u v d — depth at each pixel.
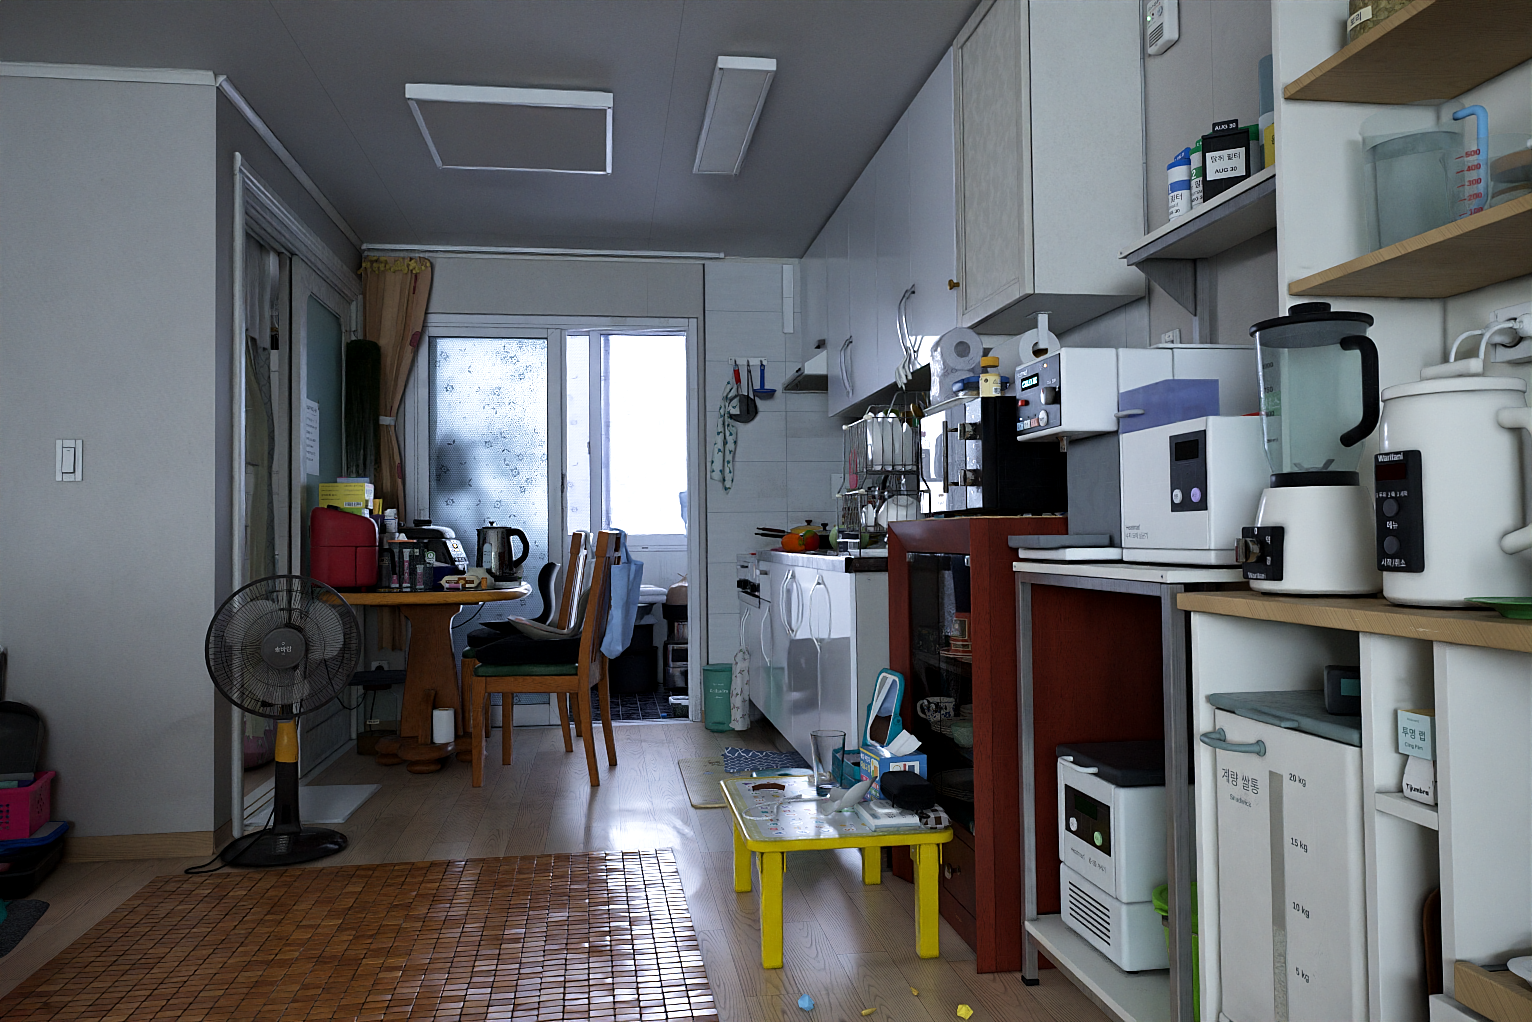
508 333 5.185
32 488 3.067
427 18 2.845
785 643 3.918
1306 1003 1.301
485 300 5.144
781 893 2.243
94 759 3.069
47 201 3.096
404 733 4.332
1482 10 1.306
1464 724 1.074
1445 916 1.078
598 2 2.770
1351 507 1.370
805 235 4.939
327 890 2.754
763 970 2.230
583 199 4.378
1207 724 1.522
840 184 4.227
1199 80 2.294
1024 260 2.477
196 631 3.117
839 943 2.374
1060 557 1.967
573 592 4.632
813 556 3.302
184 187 3.149
